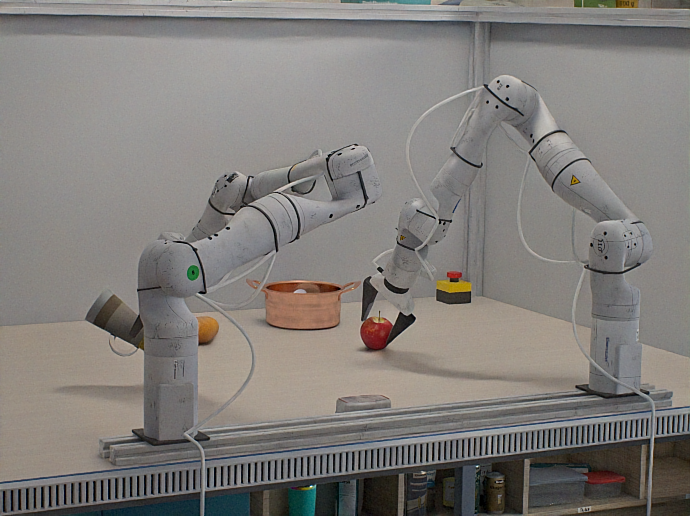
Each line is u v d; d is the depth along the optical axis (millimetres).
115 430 3093
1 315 4061
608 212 3363
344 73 4388
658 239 3932
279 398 3371
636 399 3330
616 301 3283
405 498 4954
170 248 2852
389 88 4453
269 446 2977
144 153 4169
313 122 4366
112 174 4139
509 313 4370
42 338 3926
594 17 4058
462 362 3750
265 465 2931
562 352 3882
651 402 3260
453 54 4527
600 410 3294
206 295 4296
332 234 4435
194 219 4253
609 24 3992
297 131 4349
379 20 4413
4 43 3975
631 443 3337
